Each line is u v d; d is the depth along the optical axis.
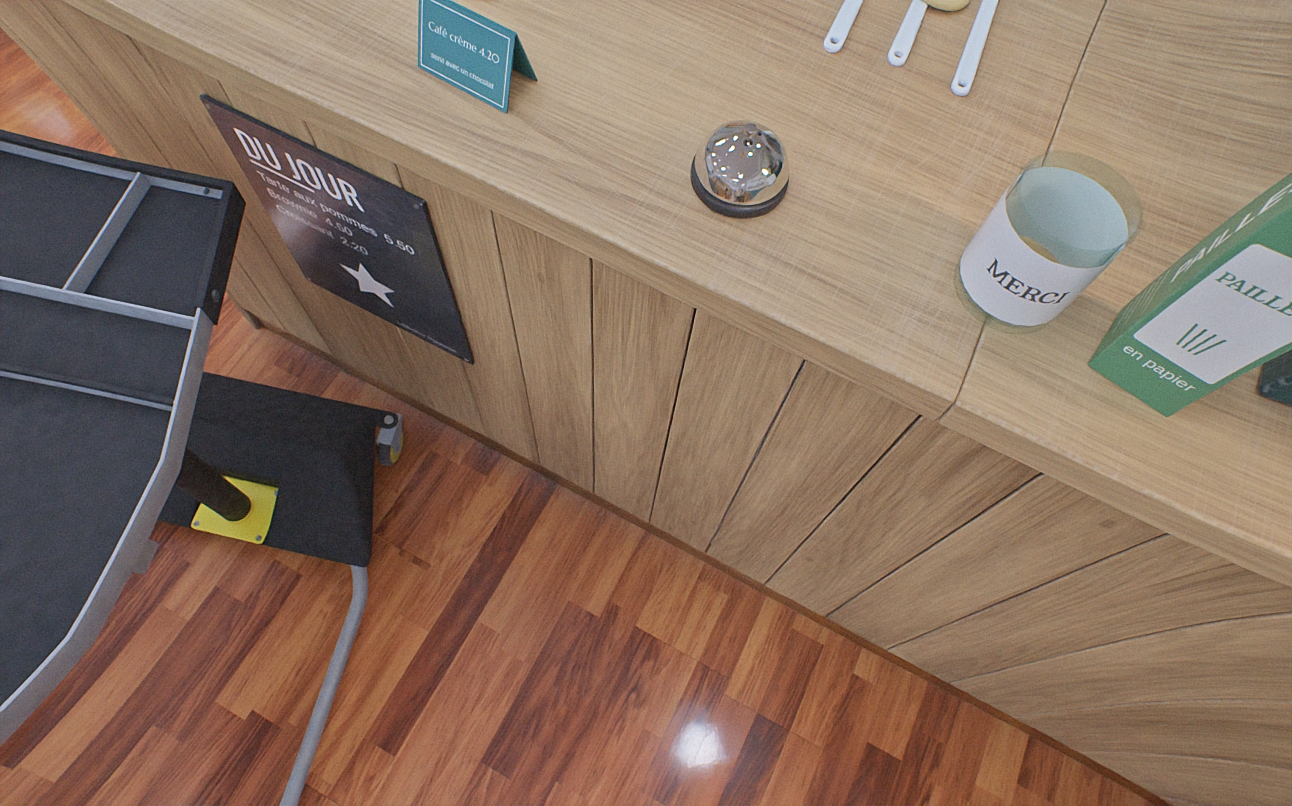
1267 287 0.476
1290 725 0.842
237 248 1.250
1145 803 1.323
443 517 1.470
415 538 1.450
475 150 0.668
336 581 1.410
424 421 1.550
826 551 1.080
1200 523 0.564
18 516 0.711
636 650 1.385
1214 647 0.782
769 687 1.370
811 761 1.322
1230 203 0.685
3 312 0.798
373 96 0.689
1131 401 0.596
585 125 0.687
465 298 0.975
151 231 0.849
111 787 1.258
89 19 0.857
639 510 1.353
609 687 1.356
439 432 1.542
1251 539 0.555
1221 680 0.831
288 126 0.833
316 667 1.346
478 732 1.316
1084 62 0.754
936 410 0.609
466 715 1.326
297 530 1.339
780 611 1.427
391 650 1.364
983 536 0.826
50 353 0.781
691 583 1.440
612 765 1.304
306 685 1.333
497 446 1.500
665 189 0.661
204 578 1.399
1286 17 0.779
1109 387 0.601
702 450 1.003
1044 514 0.733
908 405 0.622
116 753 1.277
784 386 0.772
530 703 1.339
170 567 1.405
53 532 0.706
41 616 0.676
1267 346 0.502
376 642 1.369
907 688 1.380
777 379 0.768
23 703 0.638
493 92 0.680
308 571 1.415
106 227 0.826
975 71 0.732
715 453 0.991
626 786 1.292
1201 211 0.680
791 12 0.762
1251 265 0.472
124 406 0.761
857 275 0.633
